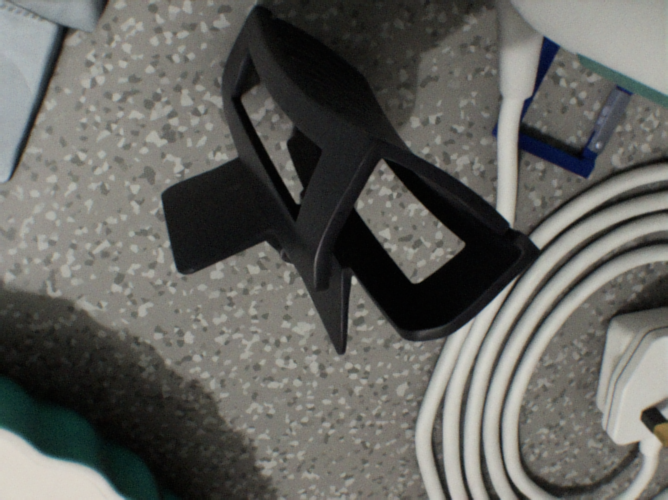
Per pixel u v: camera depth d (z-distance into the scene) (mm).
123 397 279
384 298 173
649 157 292
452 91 261
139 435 288
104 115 237
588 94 274
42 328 260
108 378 274
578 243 294
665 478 375
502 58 231
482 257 166
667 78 141
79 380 272
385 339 296
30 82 222
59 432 246
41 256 250
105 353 270
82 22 221
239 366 285
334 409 304
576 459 351
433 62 255
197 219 192
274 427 301
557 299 309
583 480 359
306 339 288
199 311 272
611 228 301
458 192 151
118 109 237
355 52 248
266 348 285
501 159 258
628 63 153
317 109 161
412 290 172
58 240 249
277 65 190
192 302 270
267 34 214
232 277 270
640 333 302
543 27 185
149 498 252
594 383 333
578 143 281
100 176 244
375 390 305
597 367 330
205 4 230
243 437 299
